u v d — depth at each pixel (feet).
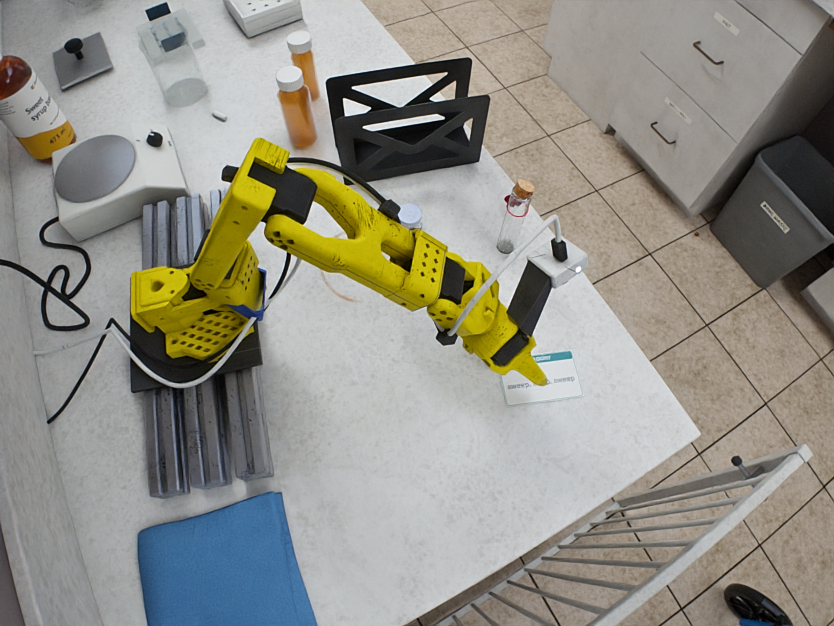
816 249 4.477
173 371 1.585
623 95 5.534
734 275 5.459
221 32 2.526
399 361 1.744
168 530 1.432
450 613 3.988
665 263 5.501
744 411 4.769
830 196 4.759
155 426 1.528
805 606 3.958
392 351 1.759
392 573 1.453
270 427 1.635
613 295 5.310
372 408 1.671
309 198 1.054
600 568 4.148
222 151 2.148
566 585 4.089
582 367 1.746
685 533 4.269
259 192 0.972
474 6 7.511
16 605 1.113
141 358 1.602
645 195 5.917
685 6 4.251
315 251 1.050
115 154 1.912
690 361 4.995
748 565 4.136
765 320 5.218
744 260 5.412
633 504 3.976
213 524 1.462
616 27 5.306
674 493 3.313
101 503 1.509
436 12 7.413
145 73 2.385
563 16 5.967
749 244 5.239
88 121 2.238
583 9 5.610
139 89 2.332
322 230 1.972
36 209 2.009
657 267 5.476
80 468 1.553
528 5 7.574
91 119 2.244
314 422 1.646
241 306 1.462
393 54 2.446
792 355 5.041
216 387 1.647
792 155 4.972
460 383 1.714
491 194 2.065
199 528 1.448
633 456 1.613
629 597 1.883
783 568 4.113
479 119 1.902
